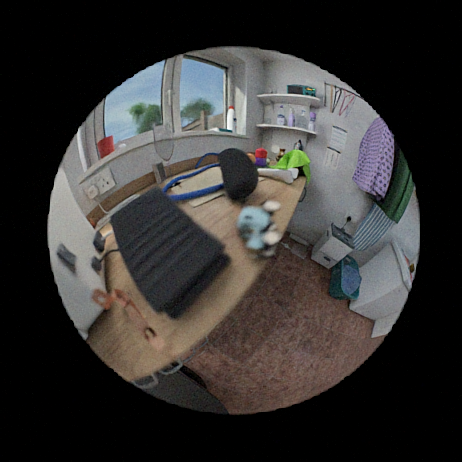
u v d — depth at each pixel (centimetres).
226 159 18.6
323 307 60.7
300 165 37.1
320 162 62.0
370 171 17.7
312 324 51.7
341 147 37.2
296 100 27.3
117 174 20.2
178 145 35.9
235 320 65.4
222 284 9.2
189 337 5.2
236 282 9.4
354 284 47.1
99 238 7.3
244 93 32.4
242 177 17.0
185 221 9.4
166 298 5.5
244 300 78.2
